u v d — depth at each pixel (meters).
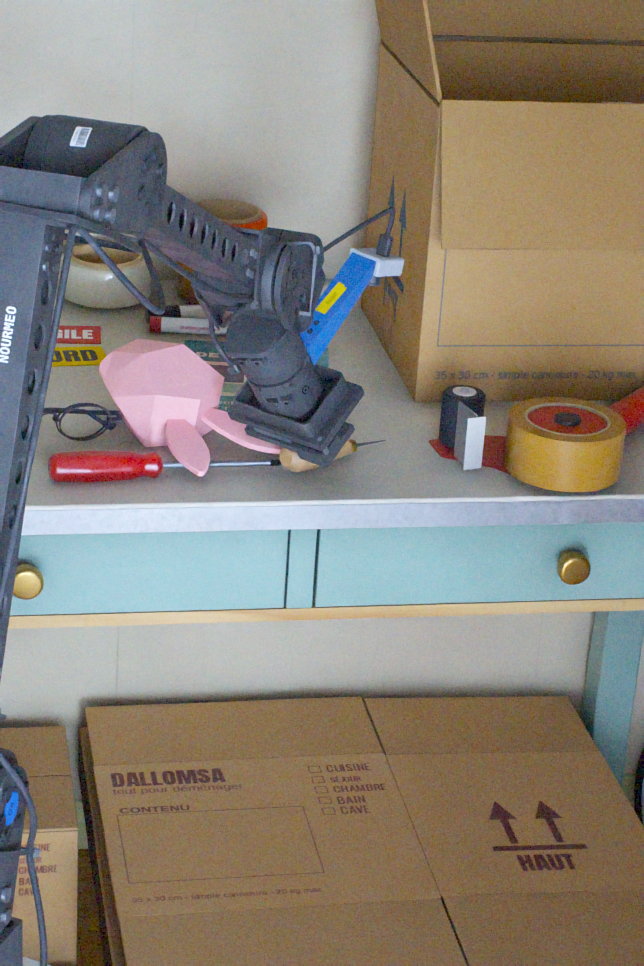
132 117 2.261
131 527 1.793
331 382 1.825
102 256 1.220
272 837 2.288
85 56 2.224
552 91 2.215
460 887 2.225
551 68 2.204
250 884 2.205
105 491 1.806
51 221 1.212
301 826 2.311
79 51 2.221
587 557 1.920
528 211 1.935
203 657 2.558
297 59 2.266
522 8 2.176
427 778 2.420
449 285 1.993
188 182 2.303
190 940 2.111
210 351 2.128
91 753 2.486
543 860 2.287
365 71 2.285
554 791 2.421
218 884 2.202
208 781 2.383
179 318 2.168
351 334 2.203
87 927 2.489
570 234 1.944
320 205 2.341
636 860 2.305
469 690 2.646
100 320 2.194
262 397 1.787
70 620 1.855
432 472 1.887
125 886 2.188
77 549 1.825
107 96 2.247
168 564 1.847
